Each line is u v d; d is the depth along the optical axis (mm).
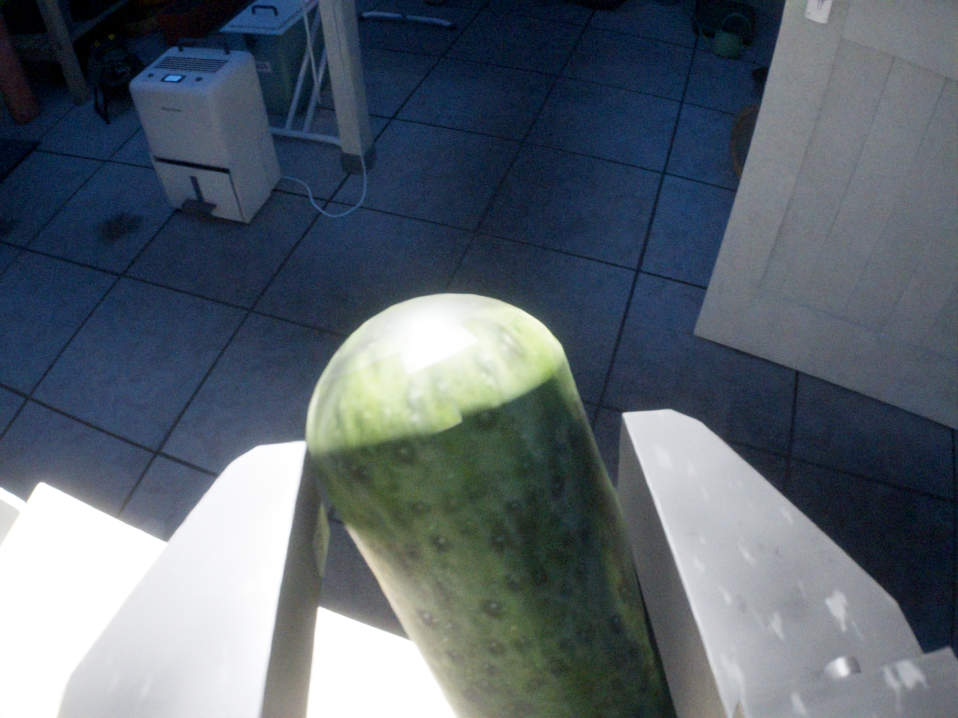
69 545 483
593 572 134
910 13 952
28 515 497
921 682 79
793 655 94
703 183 2139
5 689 411
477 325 131
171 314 1834
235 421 1630
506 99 2419
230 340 1779
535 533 127
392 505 126
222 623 106
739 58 2651
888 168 1193
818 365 1637
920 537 1405
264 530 123
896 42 1002
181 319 1822
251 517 126
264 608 108
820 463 1538
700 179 2149
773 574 107
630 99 2424
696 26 2808
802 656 93
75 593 460
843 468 1523
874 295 1421
